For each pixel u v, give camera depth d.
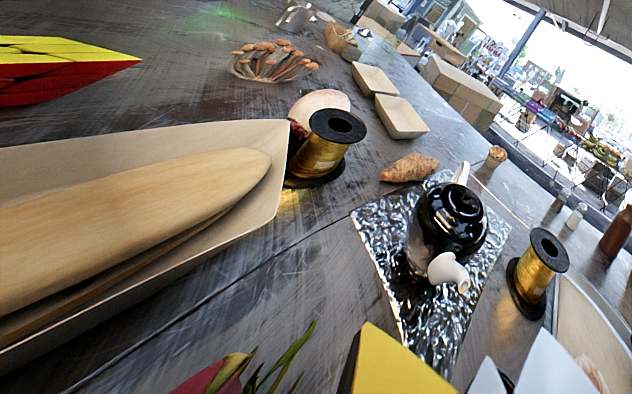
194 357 0.141
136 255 0.146
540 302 0.261
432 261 0.190
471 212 0.246
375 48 0.919
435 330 0.184
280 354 0.147
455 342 0.186
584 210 0.518
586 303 0.299
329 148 0.238
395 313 0.179
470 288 0.230
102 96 0.223
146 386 0.135
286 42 0.328
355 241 0.205
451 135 0.653
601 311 0.300
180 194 0.153
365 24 1.641
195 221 0.150
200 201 0.152
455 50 2.964
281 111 0.286
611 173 3.636
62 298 0.136
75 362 0.136
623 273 0.428
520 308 0.239
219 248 0.149
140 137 0.182
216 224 0.171
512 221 0.418
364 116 0.434
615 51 7.647
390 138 0.432
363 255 0.199
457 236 0.206
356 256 0.195
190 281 0.155
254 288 0.159
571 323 0.259
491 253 0.301
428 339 0.178
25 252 0.131
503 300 0.239
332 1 0.850
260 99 0.282
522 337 0.218
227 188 0.161
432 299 0.200
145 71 0.253
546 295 0.278
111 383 0.134
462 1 7.435
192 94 0.247
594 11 1.447
